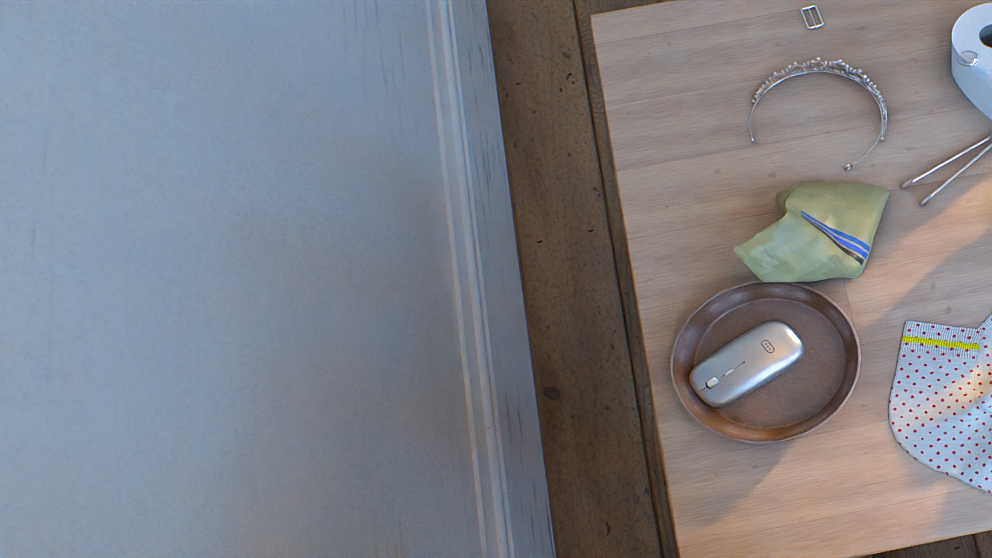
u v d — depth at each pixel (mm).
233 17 1074
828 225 845
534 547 1440
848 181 902
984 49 868
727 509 809
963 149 911
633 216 893
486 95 1711
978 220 888
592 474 1548
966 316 860
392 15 1468
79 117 825
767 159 910
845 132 918
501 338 1513
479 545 1319
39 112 785
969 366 840
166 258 883
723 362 820
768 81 937
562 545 1514
